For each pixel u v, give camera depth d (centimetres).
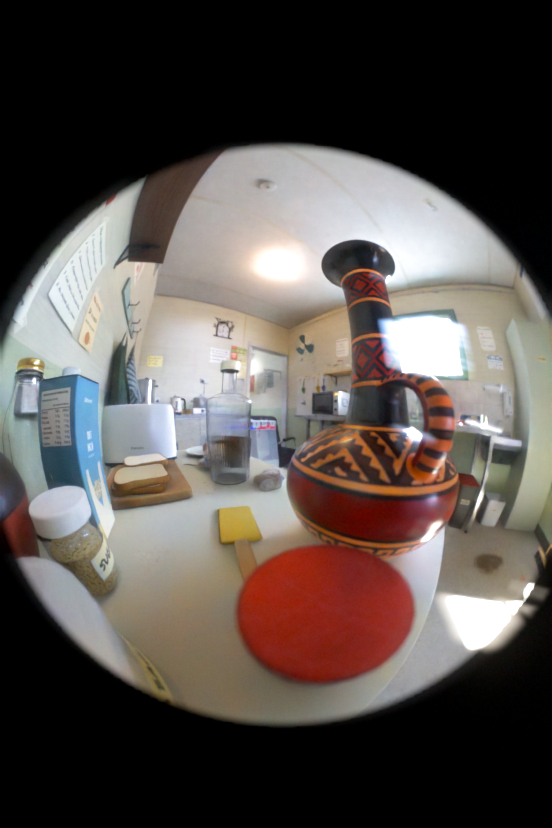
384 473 9.5
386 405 13.6
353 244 10.5
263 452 195.2
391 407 13.5
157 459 34.9
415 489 8.3
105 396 57.5
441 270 67.8
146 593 7.2
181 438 161.1
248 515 22.6
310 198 37.7
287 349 309.4
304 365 277.5
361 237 73.3
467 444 109.3
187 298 173.6
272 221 67.2
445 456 7.2
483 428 66.6
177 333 180.7
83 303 15.4
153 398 150.2
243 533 18.4
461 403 112.0
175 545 14.9
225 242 88.8
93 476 11.9
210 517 22.2
